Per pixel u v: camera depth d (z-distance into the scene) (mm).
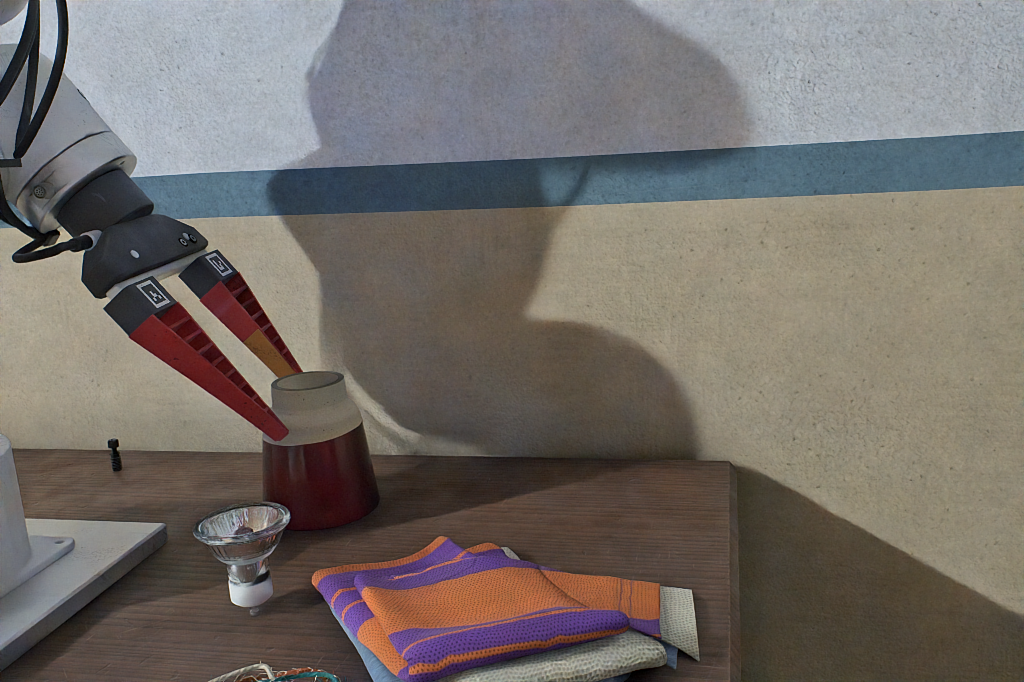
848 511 709
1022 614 699
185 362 590
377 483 708
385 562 553
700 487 662
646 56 665
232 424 806
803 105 650
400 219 732
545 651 426
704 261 689
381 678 450
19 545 557
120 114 761
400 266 740
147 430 825
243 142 745
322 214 745
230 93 737
